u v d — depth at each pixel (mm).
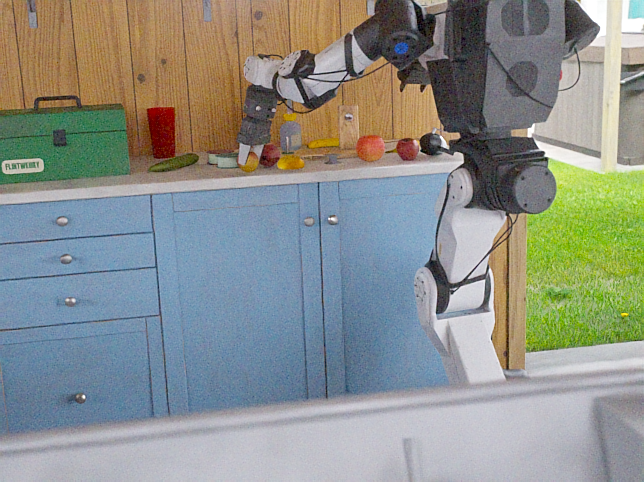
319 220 2614
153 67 2951
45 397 2572
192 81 2983
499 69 2040
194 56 2967
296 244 2613
